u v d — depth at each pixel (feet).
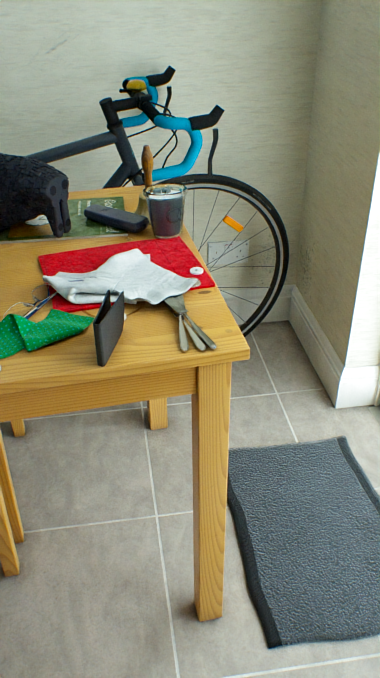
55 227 4.141
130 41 5.925
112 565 4.950
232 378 6.927
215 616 4.547
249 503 5.429
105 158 6.500
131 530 5.229
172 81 6.179
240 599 4.690
